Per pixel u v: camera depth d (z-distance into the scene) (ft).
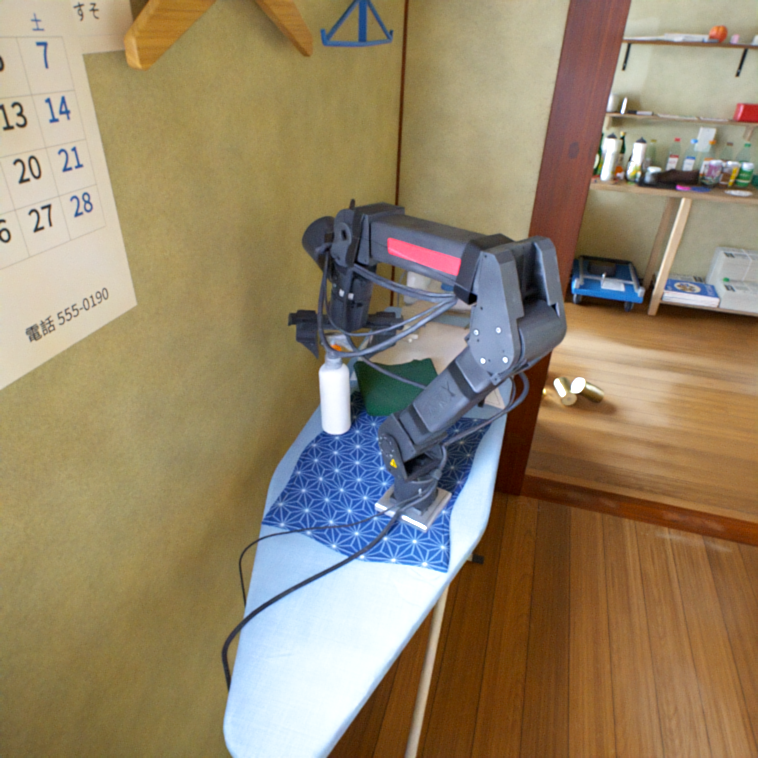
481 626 5.052
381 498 2.706
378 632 2.157
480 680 4.633
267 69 2.540
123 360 1.953
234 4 2.208
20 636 1.724
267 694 1.943
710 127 10.268
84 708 2.090
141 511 2.214
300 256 3.280
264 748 1.799
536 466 6.939
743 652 4.930
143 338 2.036
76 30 1.501
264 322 2.975
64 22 1.461
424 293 1.964
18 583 1.679
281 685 1.971
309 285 3.496
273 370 3.199
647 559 5.768
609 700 4.532
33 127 1.427
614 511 6.332
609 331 10.171
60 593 1.858
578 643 4.946
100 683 2.157
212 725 3.264
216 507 2.824
